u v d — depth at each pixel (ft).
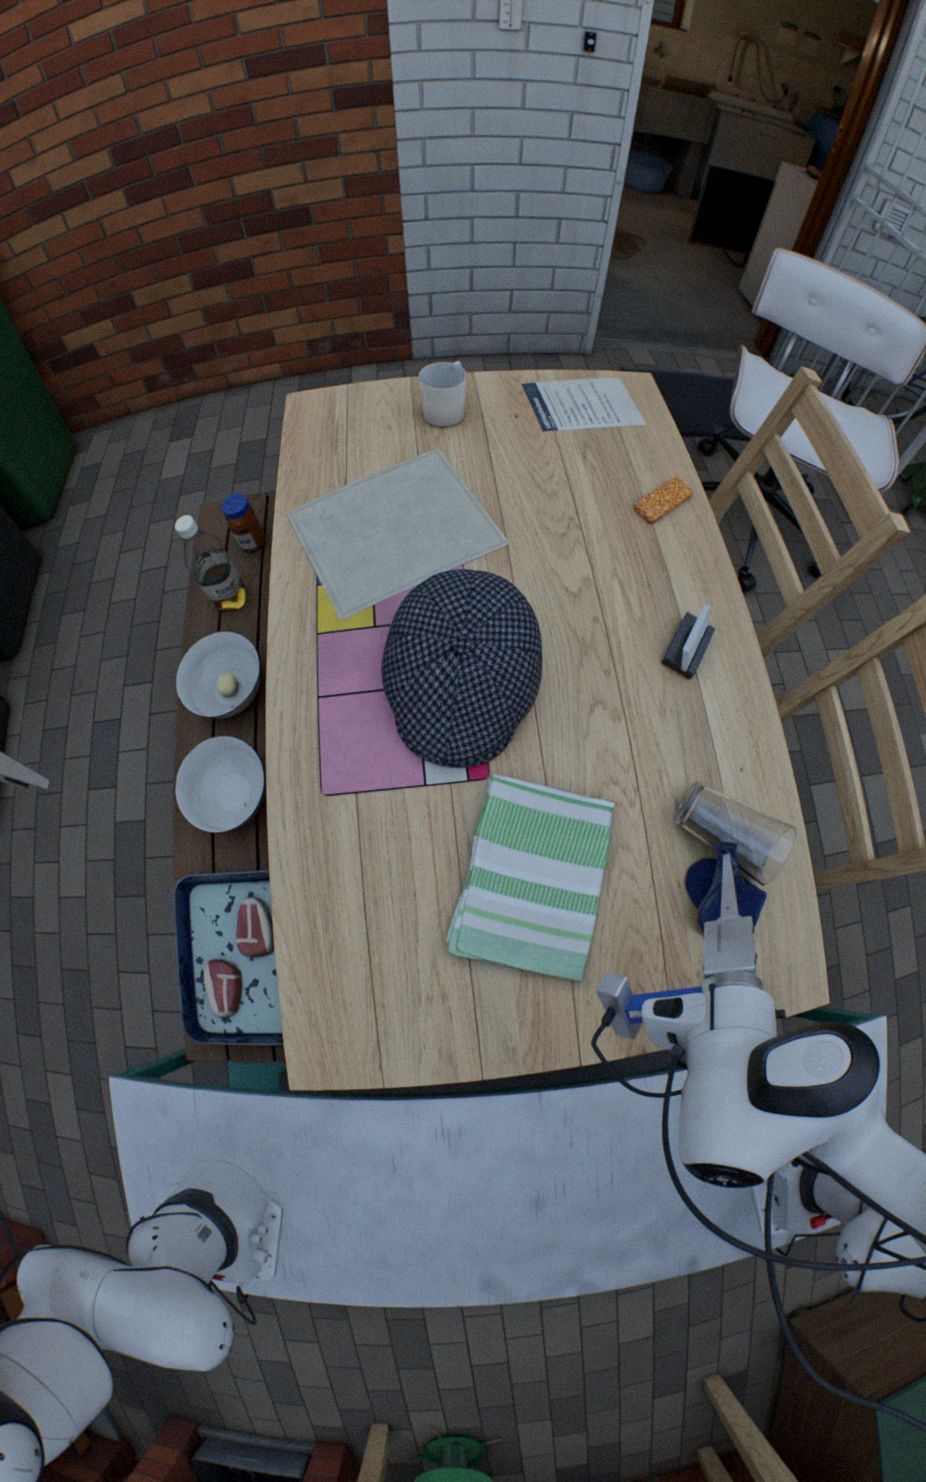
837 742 2.964
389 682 2.444
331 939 2.327
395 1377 3.241
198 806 3.277
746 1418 2.314
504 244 4.997
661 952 2.304
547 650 2.708
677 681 2.665
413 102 3.205
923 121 2.286
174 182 3.536
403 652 2.380
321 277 5.170
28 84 1.730
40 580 5.662
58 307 4.487
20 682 5.268
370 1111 2.345
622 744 2.574
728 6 4.209
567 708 2.624
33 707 5.178
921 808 4.838
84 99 2.208
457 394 2.919
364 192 4.184
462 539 2.884
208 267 4.703
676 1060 1.489
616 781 2.524
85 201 3.361
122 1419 2.664
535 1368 3.279
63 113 2.252
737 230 7.256
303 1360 3.274
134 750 5.036
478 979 2.281
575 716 2.612
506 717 2.394
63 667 5.309
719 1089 1.294
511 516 2.942
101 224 3.711
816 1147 1.168
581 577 2.830
